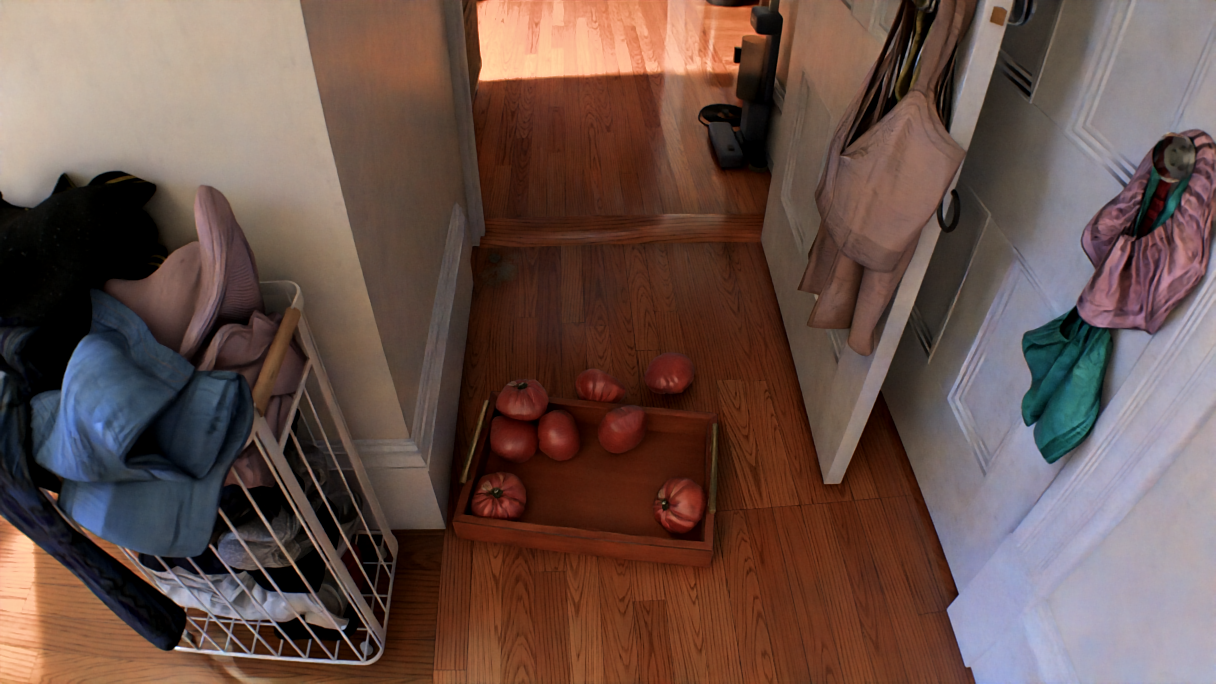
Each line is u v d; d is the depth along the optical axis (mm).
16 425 559
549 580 1222
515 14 3354
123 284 677
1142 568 723
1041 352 915
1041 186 927
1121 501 746
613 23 3259
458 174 1684
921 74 779
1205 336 616
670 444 1443
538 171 2211
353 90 829
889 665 1105
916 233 892
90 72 646
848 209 923
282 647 1097
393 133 1040
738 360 1627
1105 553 795
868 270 980
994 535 1076
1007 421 1064
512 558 1251
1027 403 912
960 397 1210
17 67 623
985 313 1102
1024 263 983
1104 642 780
